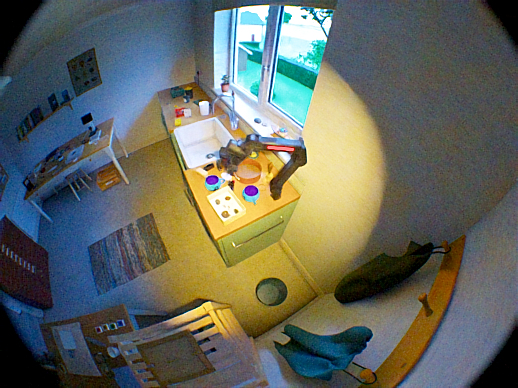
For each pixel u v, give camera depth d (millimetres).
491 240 169
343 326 568
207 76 1883
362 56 482
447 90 282
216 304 639
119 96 1773
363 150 675
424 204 493
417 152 466
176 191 2137
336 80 635
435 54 254
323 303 1176
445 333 127
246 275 1615
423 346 145
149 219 1833
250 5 736
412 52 319
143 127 2375
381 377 149
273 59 1142
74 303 903
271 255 1775
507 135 127
